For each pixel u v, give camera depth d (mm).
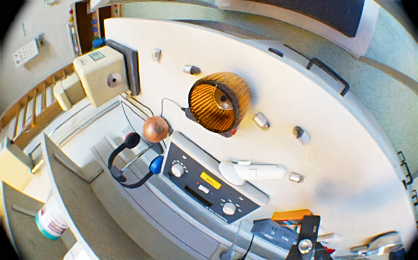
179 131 366
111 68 248
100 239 199
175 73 243
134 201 437
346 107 118
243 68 167
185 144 335
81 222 183
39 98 605
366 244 156
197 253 368
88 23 1030
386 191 91
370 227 134
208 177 321
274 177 219
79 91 227
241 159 285
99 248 162
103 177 500
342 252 266
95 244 163
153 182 564
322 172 179
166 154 375
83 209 241
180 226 425
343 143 133
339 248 263
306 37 600
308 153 180
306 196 232
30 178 266
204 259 357
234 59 166
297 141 182
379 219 109
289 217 280
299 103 149
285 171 215
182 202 540
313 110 142
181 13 940
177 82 255
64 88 182
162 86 290
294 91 145
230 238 474
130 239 361
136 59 285
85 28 1045
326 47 554
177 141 335
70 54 1096
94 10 880
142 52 257
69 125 591
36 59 569
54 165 224
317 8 325
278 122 185
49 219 134
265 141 220
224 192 323
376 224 117
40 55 605
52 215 147
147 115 429
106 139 564
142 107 423
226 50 163
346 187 157
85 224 193
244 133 237
